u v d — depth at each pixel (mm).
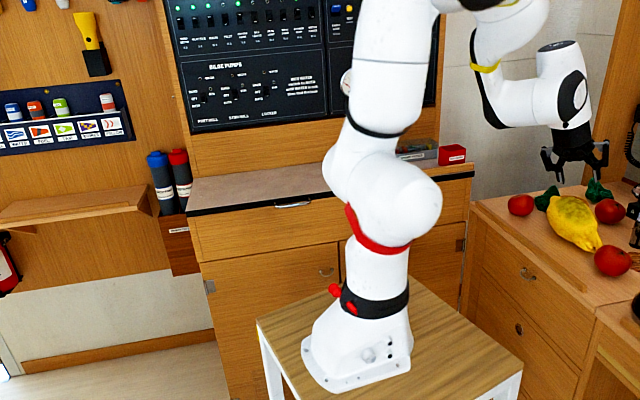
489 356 747
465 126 1639
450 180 1146
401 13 524
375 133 602
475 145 1682
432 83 1249
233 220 1080
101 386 1669
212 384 1637
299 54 1146
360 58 565
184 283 1712
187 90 1134
